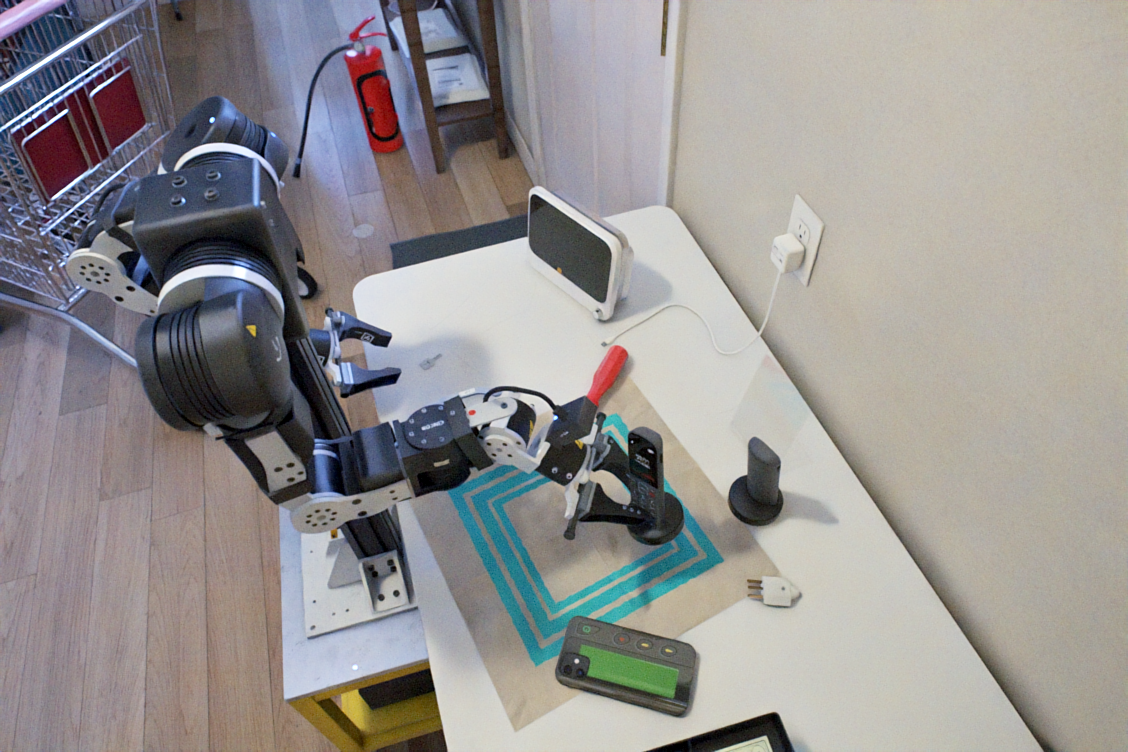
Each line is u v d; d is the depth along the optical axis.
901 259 0.850
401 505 1.032
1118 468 0.647
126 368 2.192
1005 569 0.825
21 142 1.520
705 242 1.377
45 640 1.679
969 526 0.865
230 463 1.966
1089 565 0.708
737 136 1.145
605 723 0.845
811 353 1.110
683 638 0.904
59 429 2.056
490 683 0.877
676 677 0.863
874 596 0.930
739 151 1.152
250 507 1.880
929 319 0.832
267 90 3.177
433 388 1.163
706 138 1.252
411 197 2.670
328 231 2.564
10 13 1.303
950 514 0.893
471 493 1.040
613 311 1.257
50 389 2.149
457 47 2.958
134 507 1.891
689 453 1.072
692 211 1.395
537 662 0.890
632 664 0.874
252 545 1.812
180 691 1.598
